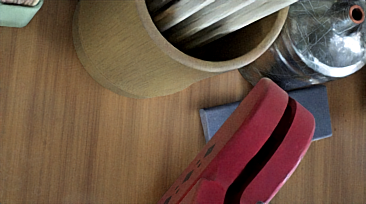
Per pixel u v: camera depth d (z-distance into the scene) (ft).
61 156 1.383
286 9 1.169
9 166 1.334
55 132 1.385
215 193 0.503
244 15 1.098
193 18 1.167
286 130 0.551
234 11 1.039
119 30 1.160
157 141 1.482
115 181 1.427
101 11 1.220
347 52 1.383
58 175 1.375
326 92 1.669
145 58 1.157
